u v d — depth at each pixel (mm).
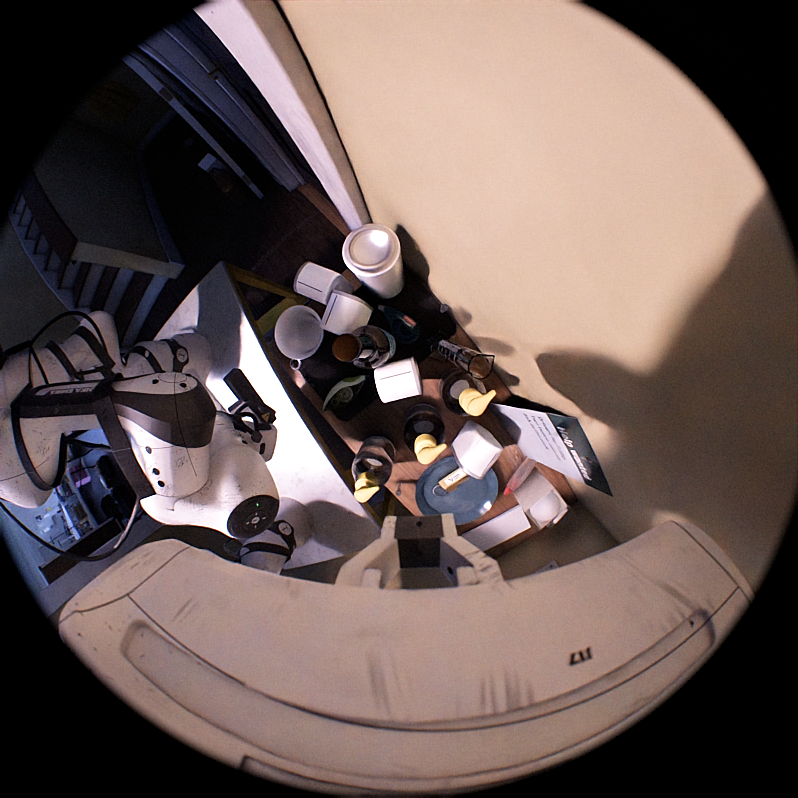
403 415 452
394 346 378
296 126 163
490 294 214
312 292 322
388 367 330
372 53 51
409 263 401
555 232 88
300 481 644
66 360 185
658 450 98
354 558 72
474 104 57
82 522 963
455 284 282
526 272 136
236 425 316
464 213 143
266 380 614
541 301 144
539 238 101
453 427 448
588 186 53
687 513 75
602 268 77
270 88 103
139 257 923
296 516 609
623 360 99
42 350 130
